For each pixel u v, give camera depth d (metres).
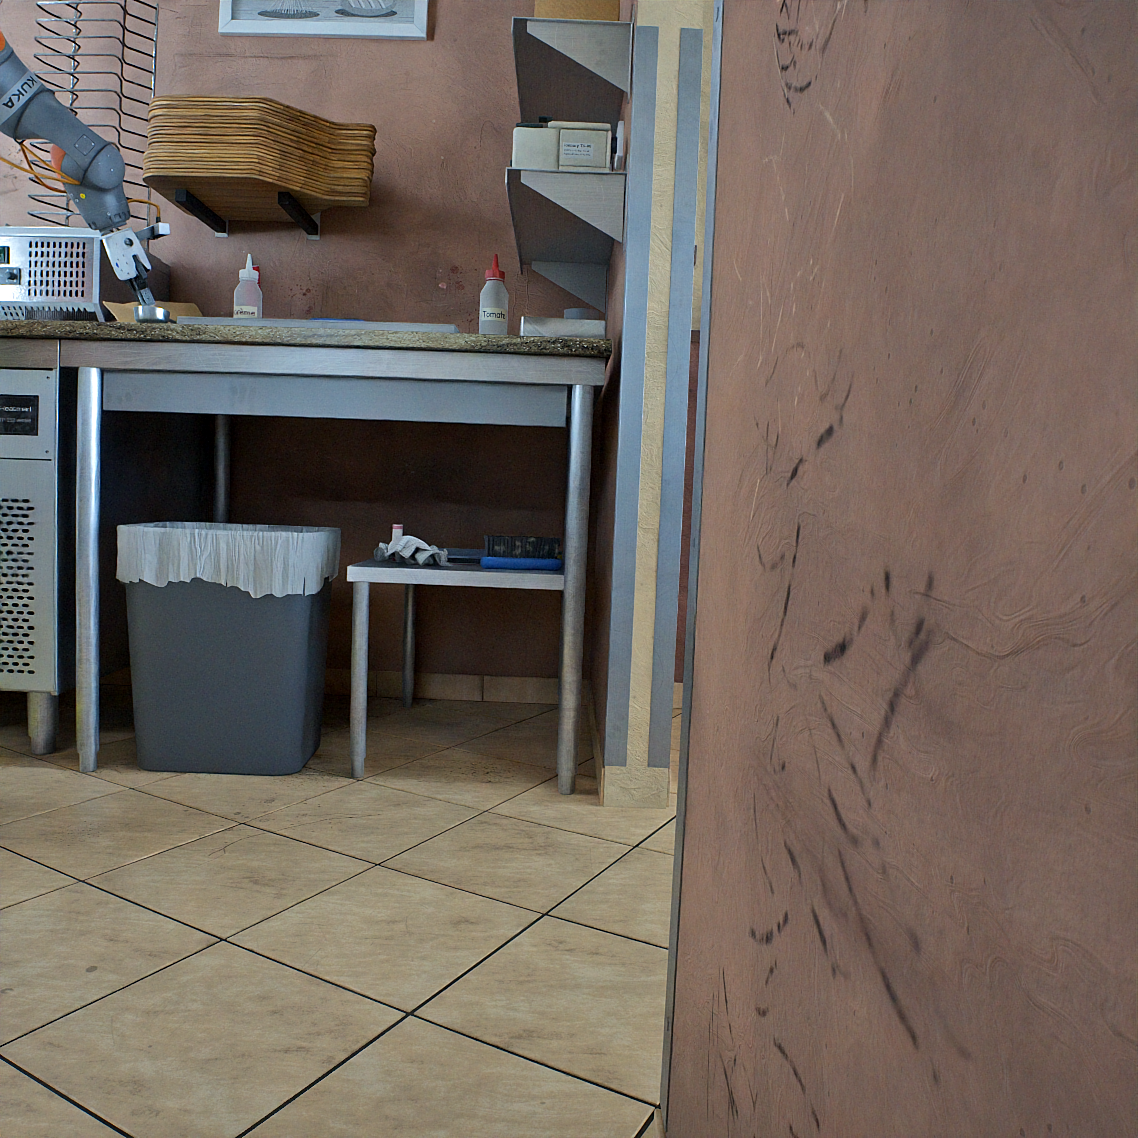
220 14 2.432
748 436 0.524
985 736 0.221
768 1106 0.409
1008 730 0.210
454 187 2.491
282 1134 0.807
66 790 1.685
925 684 0.260
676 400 1.691
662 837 1.595
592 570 2.565
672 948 0.729
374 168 2.486
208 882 1.329
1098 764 0.174
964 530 0.238
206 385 1.767
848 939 0.314
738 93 0.592
